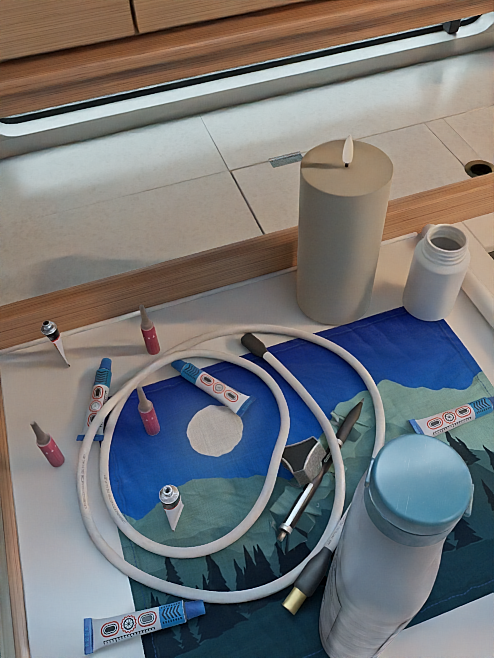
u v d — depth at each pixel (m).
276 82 0.784
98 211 0.660
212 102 0.773
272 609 0.407
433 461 0.239
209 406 0.507
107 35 0.468
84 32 0.461
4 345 0.547
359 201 0.441
